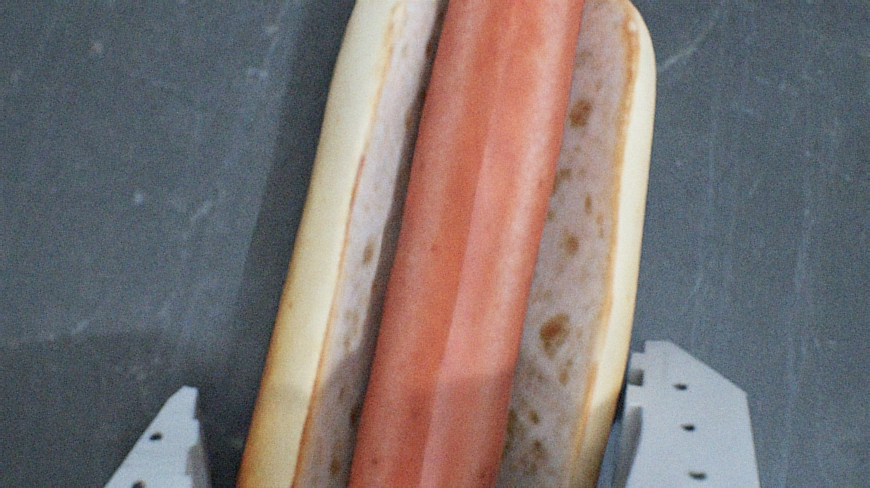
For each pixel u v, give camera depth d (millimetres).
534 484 99
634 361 108
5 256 117
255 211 123
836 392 134
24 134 119
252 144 125
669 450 87
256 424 96
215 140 124
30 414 114
